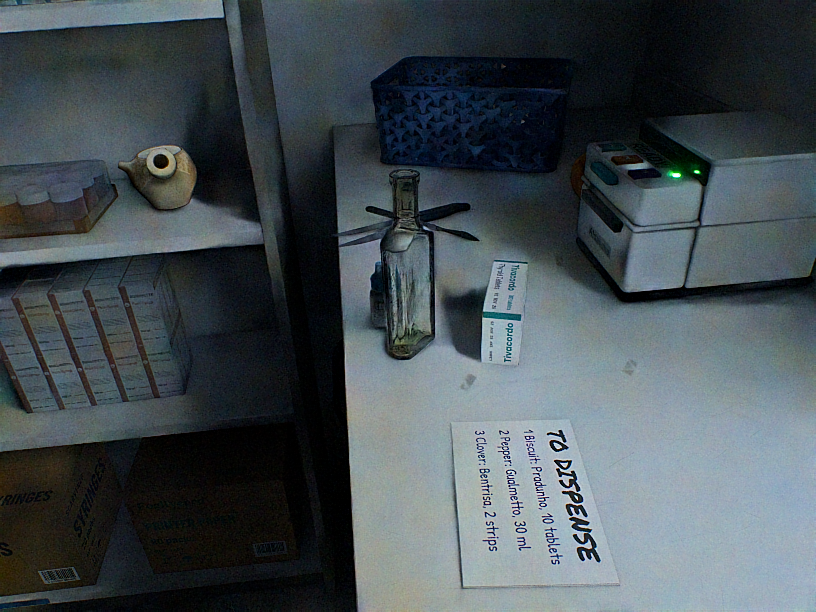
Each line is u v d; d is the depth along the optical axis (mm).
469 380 489
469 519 375
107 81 1004
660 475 400
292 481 1296
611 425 440
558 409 456
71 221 887
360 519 380
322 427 1429
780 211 535
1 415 1084
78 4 735
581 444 426
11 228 886
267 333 1269
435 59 1009
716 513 373
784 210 535
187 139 1066
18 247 869
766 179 517
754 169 511
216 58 1005
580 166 760
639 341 523
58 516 1151
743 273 564
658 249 541
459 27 1043
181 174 928
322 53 1040
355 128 1080
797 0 723
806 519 366
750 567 341
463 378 491
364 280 629
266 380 1139
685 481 394
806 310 552
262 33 952
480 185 833
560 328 544
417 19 1029
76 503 1220
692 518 370
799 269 569
